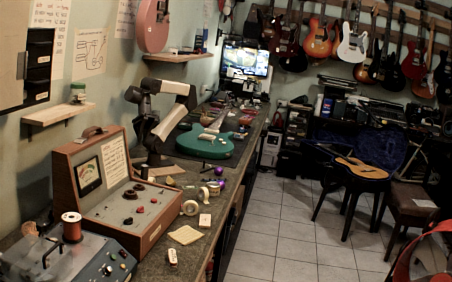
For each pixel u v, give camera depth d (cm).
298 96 442.3
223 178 174.1
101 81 149.7
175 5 220.2
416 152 356.2
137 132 157.3
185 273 100.8
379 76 386.6
